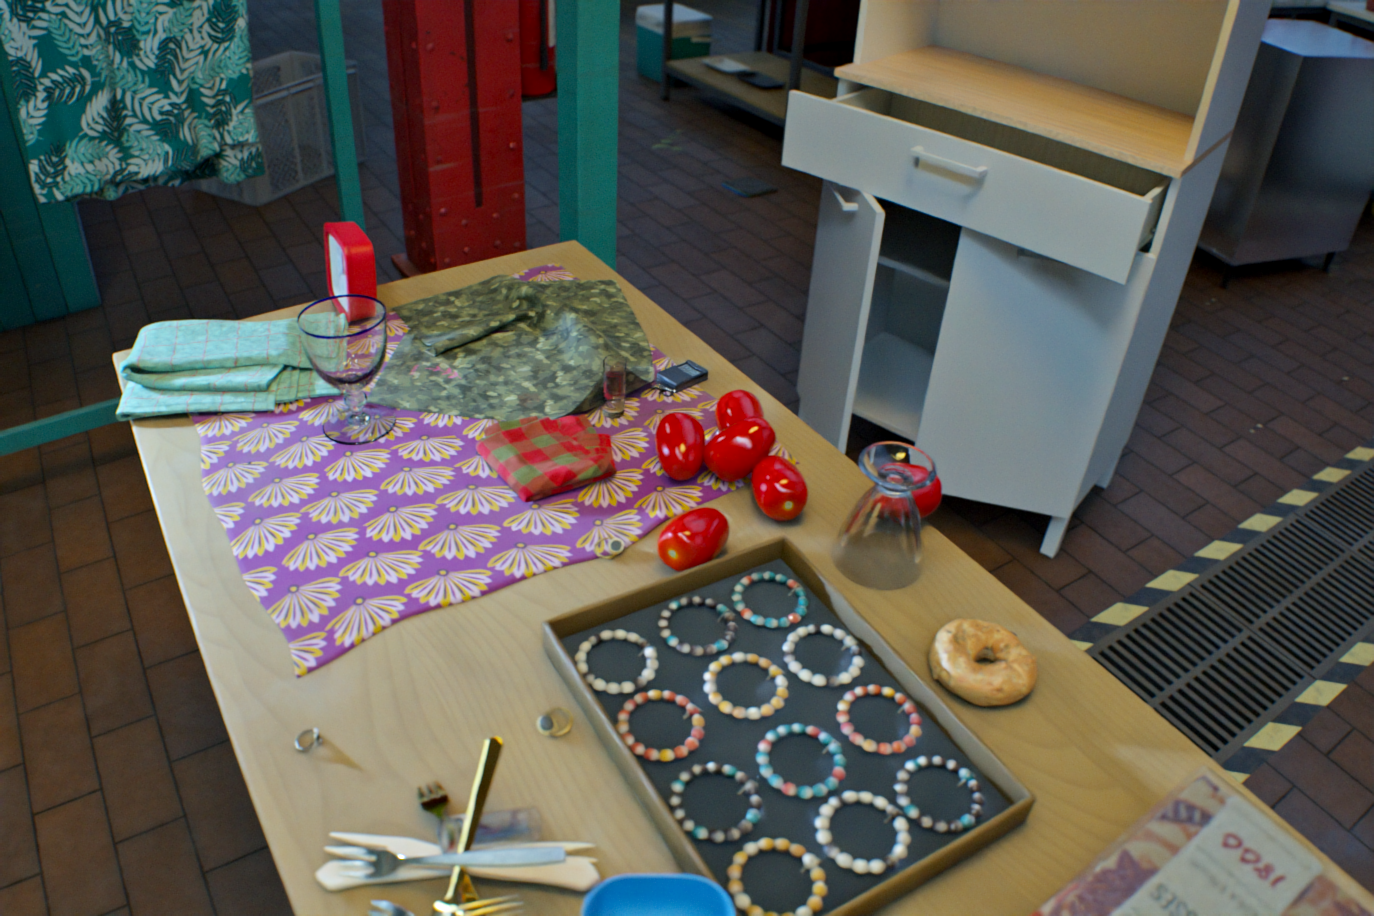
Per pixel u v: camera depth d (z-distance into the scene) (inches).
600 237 62.29
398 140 114.64
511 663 33.04
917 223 91.36
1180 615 81.38
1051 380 75.73
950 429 80.67
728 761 29.92
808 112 73.43
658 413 45.14
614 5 53.97
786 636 34.18
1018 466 81.01
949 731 30.90
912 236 88.85
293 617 34.01
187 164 75.52
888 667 33.02
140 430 42.31
